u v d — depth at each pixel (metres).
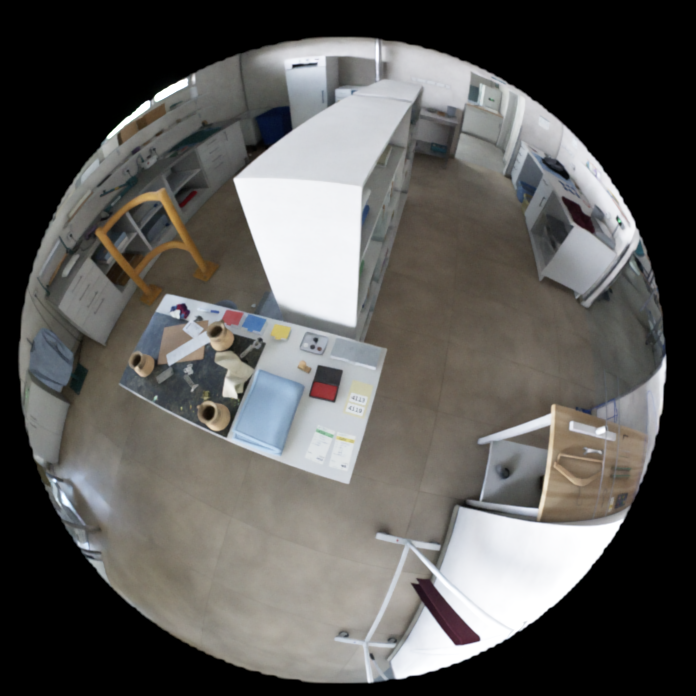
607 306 2.323
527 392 1.930
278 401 1.061
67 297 1.497
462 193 3.044
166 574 1.352
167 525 1.544
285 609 1.321
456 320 2.207
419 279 2.388
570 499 0.804
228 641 1.099
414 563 1.466
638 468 0.748
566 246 1.873
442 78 2.116
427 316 2.225
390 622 1.262
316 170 0.615
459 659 0.436
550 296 2.337
